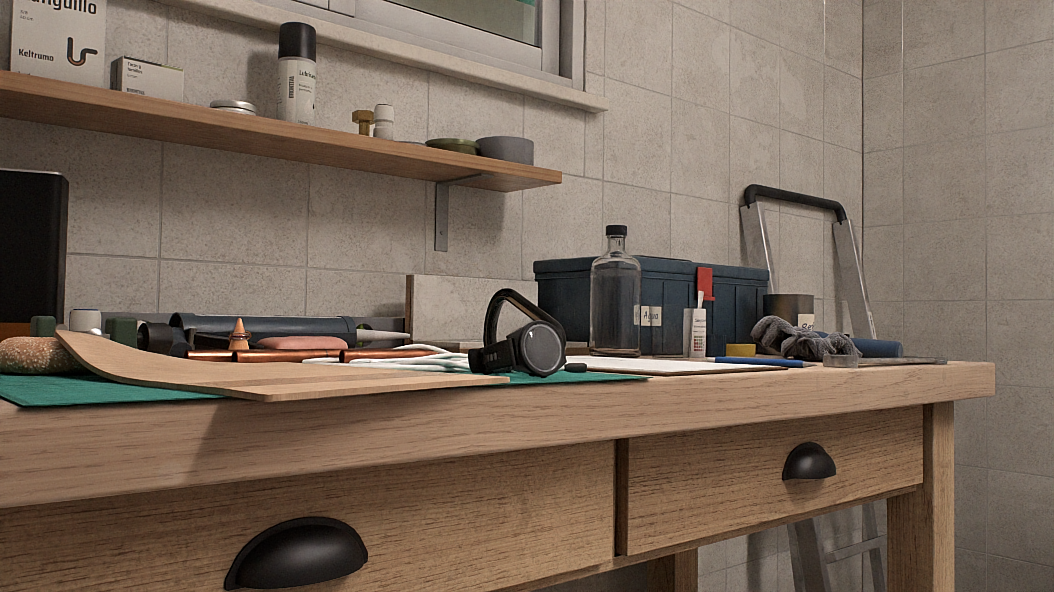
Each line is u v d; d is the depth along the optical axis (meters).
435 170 1.234
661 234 1.701
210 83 1.105
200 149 1.095
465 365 0.746
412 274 1.308
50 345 0.624
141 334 0.762
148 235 1.050
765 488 0.941
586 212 1.561
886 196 2.201
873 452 1.106
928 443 1.207
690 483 0.854
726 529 0.892
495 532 0.687
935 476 1.202
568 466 0.742
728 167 1.857
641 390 0.724
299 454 0.516
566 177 1.529
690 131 1.770
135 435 0.454
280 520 0.566
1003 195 1.985
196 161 1.091
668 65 1.726
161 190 1.063
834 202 2.102
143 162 1.048
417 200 1.315
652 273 1.305
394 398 0.561
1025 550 1.920
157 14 1.063
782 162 1.998
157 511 0.514
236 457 0.490
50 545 0.476
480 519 0.677
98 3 0.942
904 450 1.164
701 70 1.798
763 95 1.951
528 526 0.710
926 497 1.206
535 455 0.717
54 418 0.429
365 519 0.608
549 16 1.559
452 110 1.363
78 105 0.888
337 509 0.594
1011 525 1.945
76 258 0.997
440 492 0.652
